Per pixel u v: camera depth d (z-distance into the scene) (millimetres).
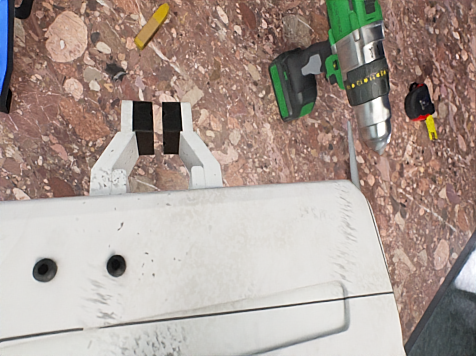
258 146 523
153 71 454
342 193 122
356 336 98
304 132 558
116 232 91
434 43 680
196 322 89
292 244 106
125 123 119
